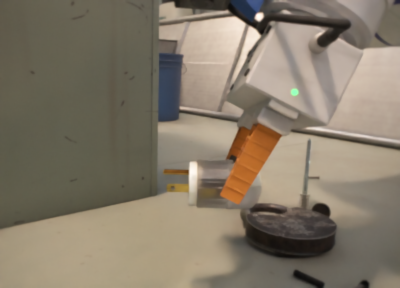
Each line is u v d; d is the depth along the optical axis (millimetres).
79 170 491
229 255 397
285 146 989
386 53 1237
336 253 408
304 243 388
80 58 467
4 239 417
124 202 542
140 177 551
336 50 254
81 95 476
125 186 538
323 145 1019
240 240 432
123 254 392
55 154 468
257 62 252
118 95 508
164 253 397
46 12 434
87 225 460
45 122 454
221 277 354
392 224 493
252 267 374
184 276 354
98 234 436
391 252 415
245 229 444
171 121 1391
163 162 780
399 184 675
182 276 354
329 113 254
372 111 1217
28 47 428
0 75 415
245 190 277
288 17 237
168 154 855
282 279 354
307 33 253
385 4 280
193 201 290
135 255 390
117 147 520
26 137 443
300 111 253
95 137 497
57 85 455
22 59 427
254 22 334
